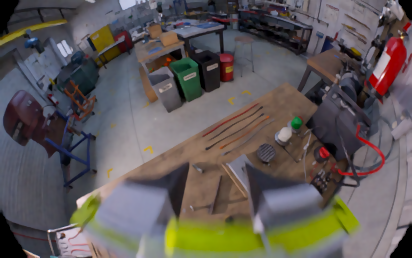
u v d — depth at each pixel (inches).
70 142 69.80
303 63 93.99
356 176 6.05
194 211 14.48
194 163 18.58
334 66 31.96
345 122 11.38
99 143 65.61
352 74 18.05
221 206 14.59
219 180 16.33
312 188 2.22
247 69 90.22
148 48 63.01
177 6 170.16
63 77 74.58
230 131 21.07
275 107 22.91
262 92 74.40
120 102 86.38
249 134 20.33
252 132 20.47
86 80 99.33
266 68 89.76
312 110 21.45
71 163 57.47
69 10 52.70
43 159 34.36
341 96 12.86
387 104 7.21
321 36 77.42
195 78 64.64
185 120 68.12
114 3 105.55
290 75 83.12
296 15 88.61
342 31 53.54
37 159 28.21
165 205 2.37
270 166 16.18
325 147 15.01
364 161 9.35
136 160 57.05
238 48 114.59
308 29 80.01
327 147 16.11
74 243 8.95
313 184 13.16
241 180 15.13
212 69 66.01
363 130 9.03
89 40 121.71
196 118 68.07
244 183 14.85
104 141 66.10
